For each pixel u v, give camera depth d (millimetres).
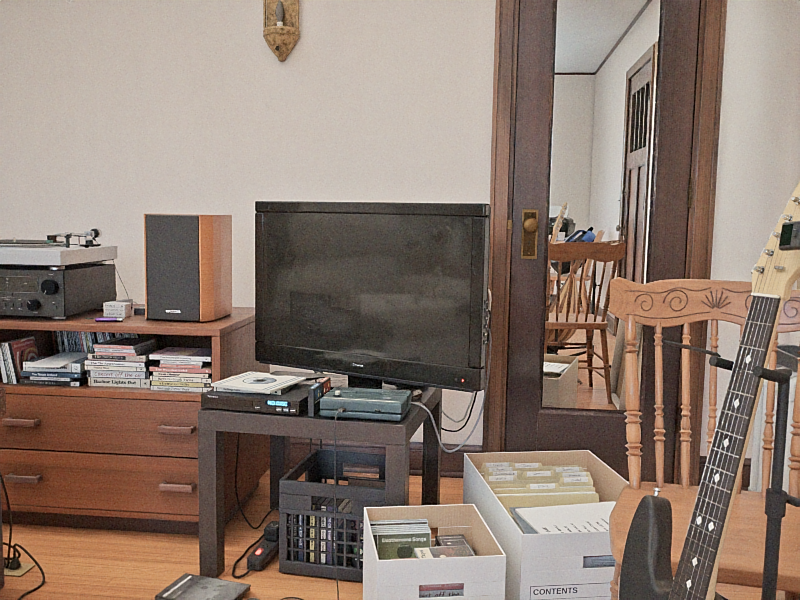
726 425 1073
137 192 2987
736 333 2813
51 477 2367
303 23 2855
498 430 2922
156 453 2323
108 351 2349
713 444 1090
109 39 2935
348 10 2833
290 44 2835
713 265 2796
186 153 2951
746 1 2691
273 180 2928
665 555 1169
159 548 2289
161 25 2909
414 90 2839
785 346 2273
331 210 2274
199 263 2347
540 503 2150
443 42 2811
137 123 2958
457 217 2082
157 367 2324
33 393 2345
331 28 2846
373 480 2320
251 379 2167
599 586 1793
